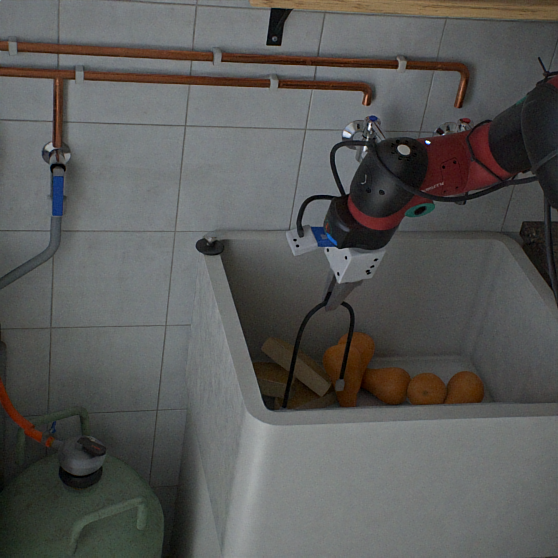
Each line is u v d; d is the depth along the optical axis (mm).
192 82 1729
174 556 2269
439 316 2094
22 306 1920
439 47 1810
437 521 1696
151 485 2224
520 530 1748
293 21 1729
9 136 1738
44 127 1742
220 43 1724
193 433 2056
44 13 1641
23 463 2119
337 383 1917
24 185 1791
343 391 1950
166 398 2105
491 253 2033
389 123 1869
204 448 1837
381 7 1487
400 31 1778
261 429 1526
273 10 1710
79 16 1654
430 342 2126
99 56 1695
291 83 1768
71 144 1767
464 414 1592
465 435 1604
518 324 1958
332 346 1966
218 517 1723
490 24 1806
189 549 2096
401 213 1545
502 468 1660
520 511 1723
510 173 1499
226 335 1668
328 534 1661
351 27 1756
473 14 1522
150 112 1765
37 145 1756
